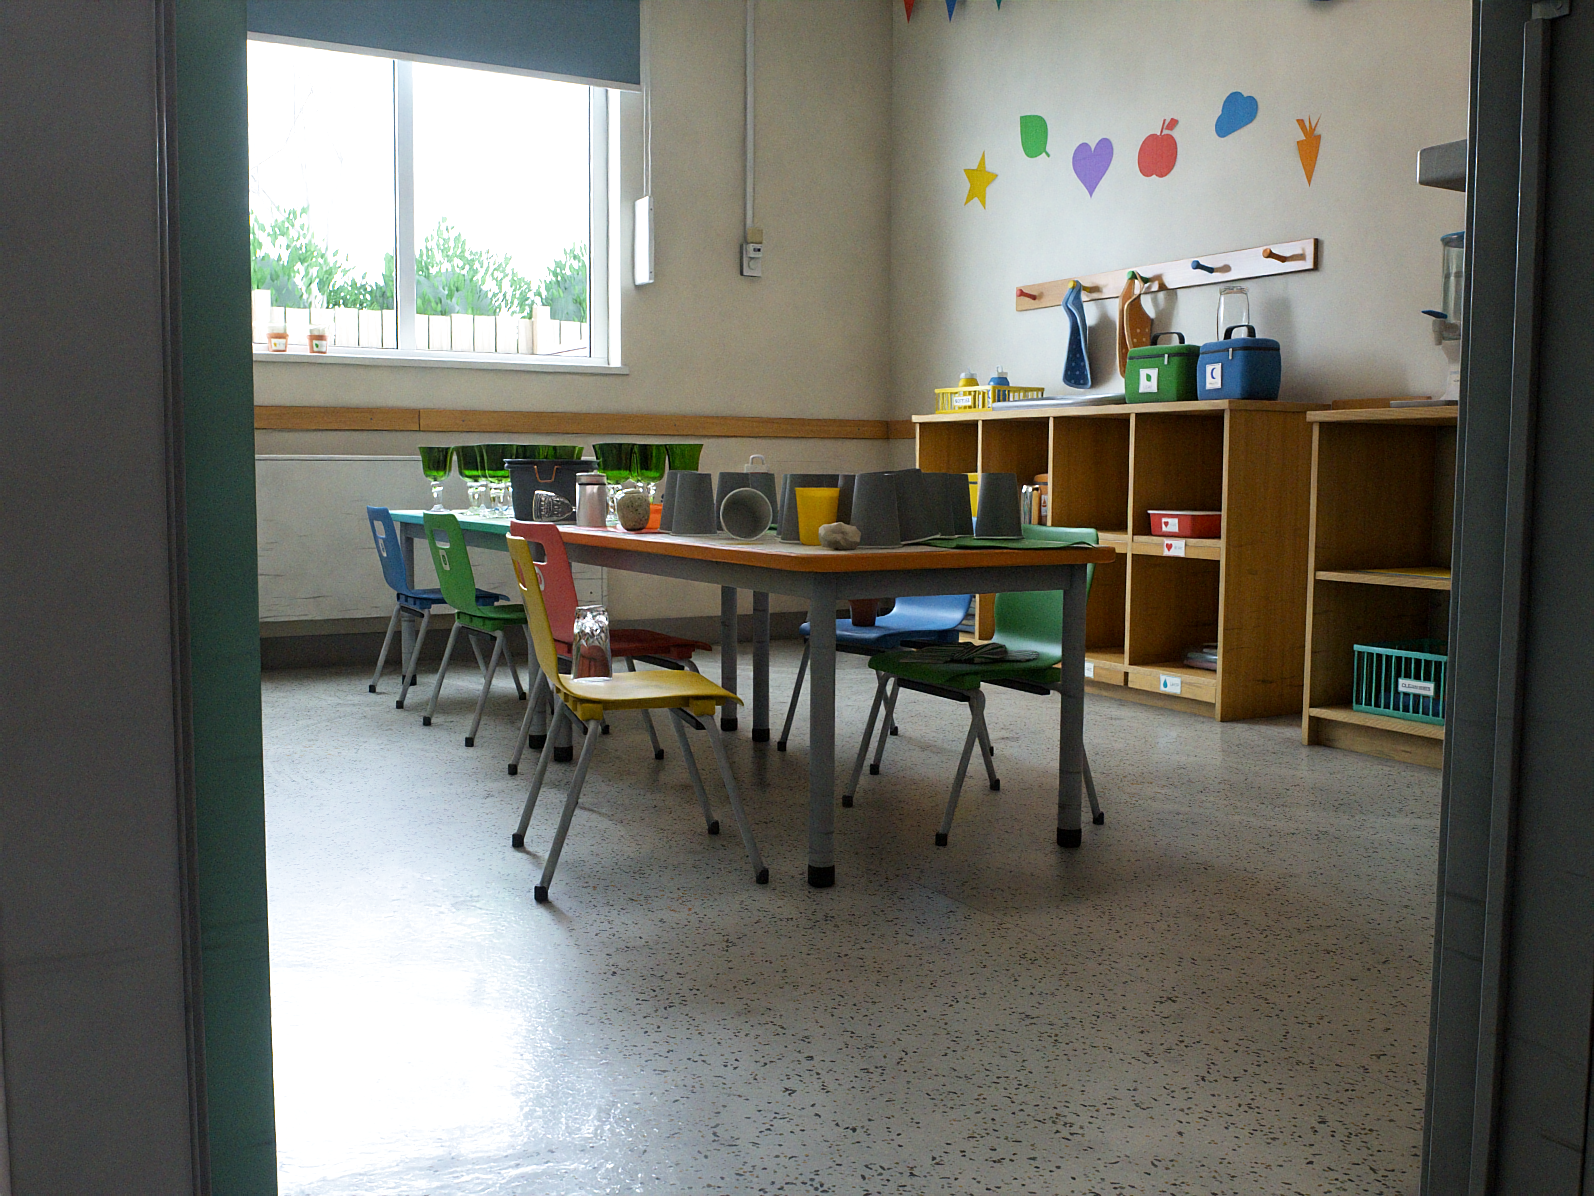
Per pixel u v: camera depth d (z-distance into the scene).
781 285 5.296
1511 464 1.031
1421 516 3.477
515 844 2.409
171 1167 0.538
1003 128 4.896
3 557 0.496
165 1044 0.534
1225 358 3.727
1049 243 4.716
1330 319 3.761
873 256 5.477
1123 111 4.392
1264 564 3.689
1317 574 3.304
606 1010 1.682
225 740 0.671
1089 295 4.533
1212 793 2.839
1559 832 1.022
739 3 5.125
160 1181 0.537
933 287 5.283
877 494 2.260
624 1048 1.571
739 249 5.202
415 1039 1.590
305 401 4.511
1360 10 3.635
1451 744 1.100
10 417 0.493
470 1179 1.274
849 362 5.462
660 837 2.481
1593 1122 1.010
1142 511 3.919
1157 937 1.955
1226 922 2.021
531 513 3.381
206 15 0.642
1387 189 3.591
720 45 5.102
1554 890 1.026
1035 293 4.759
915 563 2.172
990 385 4.522
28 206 0.491
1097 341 4.537
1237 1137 1.362
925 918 2.037
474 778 2.944
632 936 1.951
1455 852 1.096
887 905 2.098
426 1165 1.299
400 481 4.552
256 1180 0.693
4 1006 0.507
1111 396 4.090
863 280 5.464
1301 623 3.773
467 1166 1.299
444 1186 1.261
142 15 0.503
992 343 4.996
